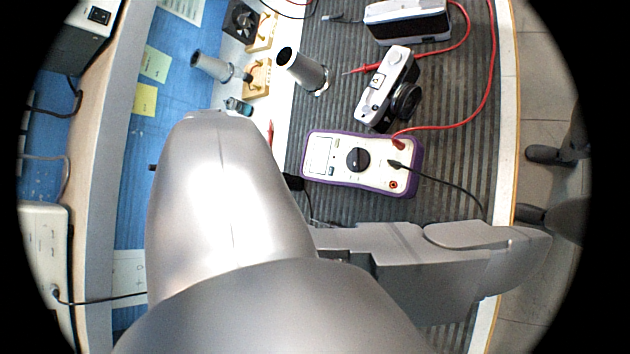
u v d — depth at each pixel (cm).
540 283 79.9
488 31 31.2
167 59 59.4
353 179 37.3
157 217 5.1
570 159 70.4
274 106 54.7
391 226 8.0
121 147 28.6
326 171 40.2
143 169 57.8
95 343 26.3
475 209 30.8
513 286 8.1
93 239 26.7
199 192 5.4
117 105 27.7
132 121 54.7
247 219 5.1
